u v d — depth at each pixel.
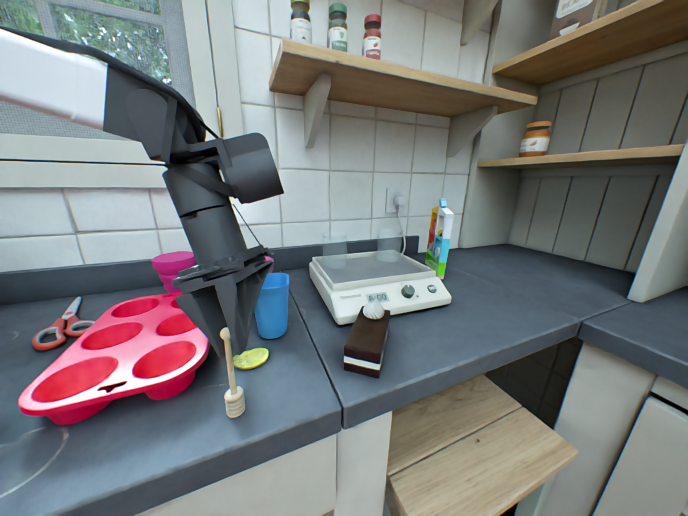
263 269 0.322
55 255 0.531
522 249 0.985
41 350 0.369
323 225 0.754
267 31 0.572
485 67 0.831
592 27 0.578
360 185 0.768
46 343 0.372
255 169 0.258
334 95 0.630
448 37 0.751
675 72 0.633
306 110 0.622
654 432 0.408
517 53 0.830
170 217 0.595
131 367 0.290
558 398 0.962
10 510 0.194
